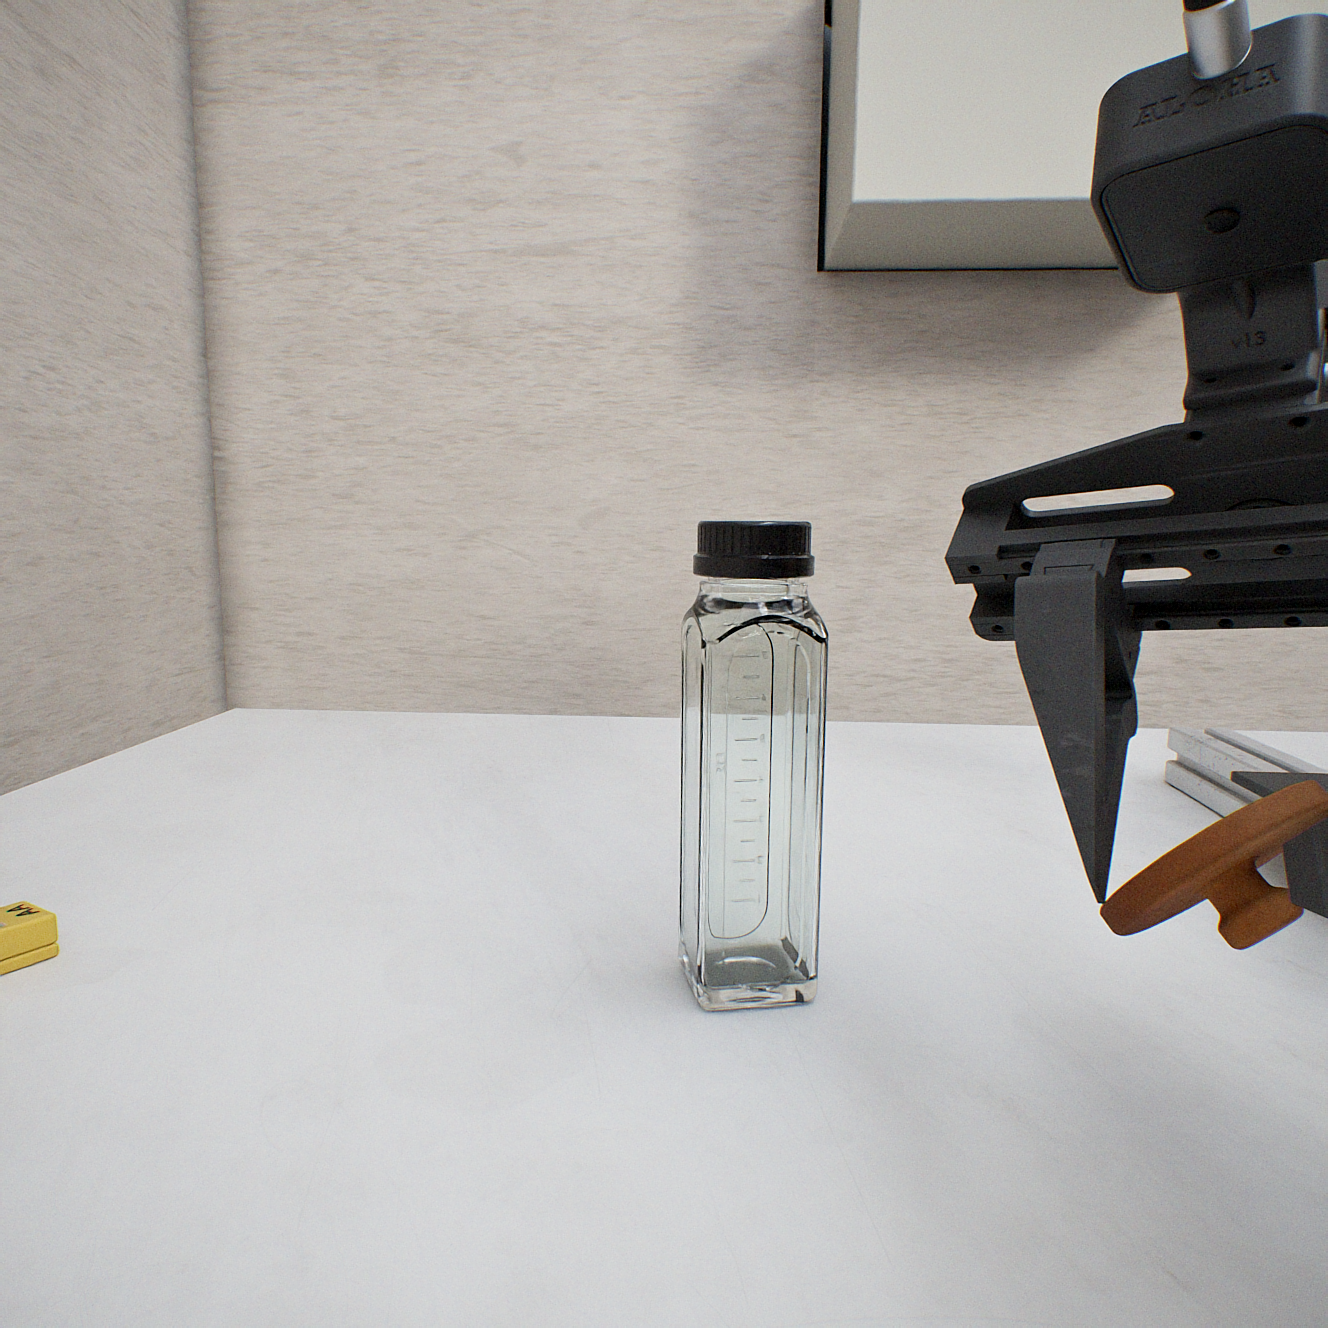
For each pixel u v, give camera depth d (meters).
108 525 1.083
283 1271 0.241
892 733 0.859
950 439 1.243
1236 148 0.199
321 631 1.328
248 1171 0.278
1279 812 0.187
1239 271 0.231
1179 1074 0.330
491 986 0.389
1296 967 0.411
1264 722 1.270
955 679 1.286
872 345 1.232
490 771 0.720
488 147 1.226
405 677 1.331
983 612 0.298
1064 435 1.234
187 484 1.241
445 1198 0.268
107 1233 0.254
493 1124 0.300
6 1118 0.302
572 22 1.199
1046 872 0.520
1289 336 0.239
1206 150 0.201
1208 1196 0.271
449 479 1.288
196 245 1.254
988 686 1.285
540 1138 0.294
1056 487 0.277
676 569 1.287
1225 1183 0.276
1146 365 1.216
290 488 1.303
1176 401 1.220
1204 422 0.245
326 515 1.305
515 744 0.807
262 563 1.320
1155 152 0.205
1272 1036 0.355
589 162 1.221
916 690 1.291
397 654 1.327
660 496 1.275
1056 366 1.223
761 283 1.230
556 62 1.207
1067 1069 0.333
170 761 0.743
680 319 1.242
